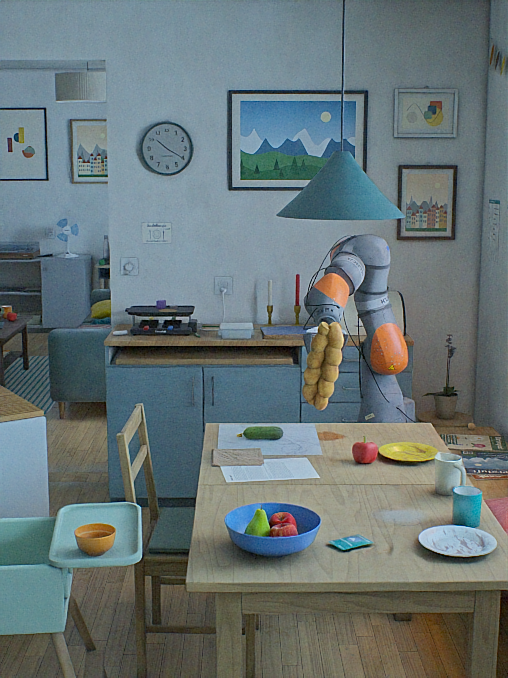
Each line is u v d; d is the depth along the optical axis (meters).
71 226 9.788
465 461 4.192
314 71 4.961
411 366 4.769
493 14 4.847
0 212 9.755
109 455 4.836
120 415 4.799
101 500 5.045
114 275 5.141
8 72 9.507
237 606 2.453
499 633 3.655
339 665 3.431
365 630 3.683
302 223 5.101
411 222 5.098
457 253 5.138
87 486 5.254
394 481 3.085
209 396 4.786
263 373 4.768
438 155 5.044
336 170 2.822
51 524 2.871
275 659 3.472
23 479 3.743
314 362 3.335
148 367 4.763
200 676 3.358
